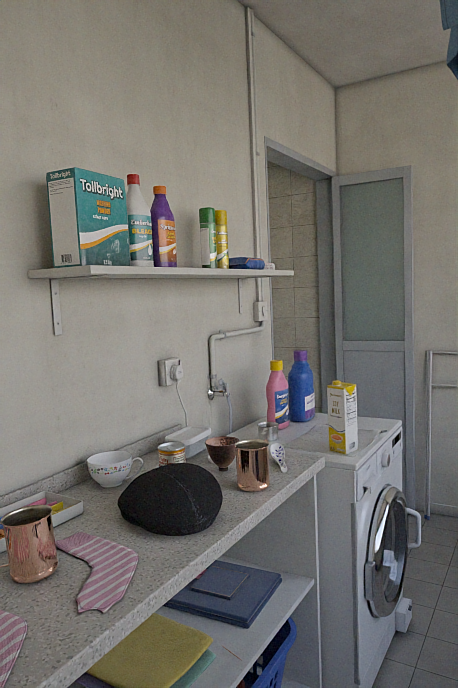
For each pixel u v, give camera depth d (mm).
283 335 3596
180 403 1909
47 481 1383
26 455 1342
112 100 1586
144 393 1735
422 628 2151
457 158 2934
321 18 2388
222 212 1882
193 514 1137
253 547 1781
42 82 1366
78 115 1472
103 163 1558
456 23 1382
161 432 1797
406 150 3064
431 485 3208
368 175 3094
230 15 2164
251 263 1998
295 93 2733
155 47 1756
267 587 1584
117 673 1219
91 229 1303
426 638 2089
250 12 2276
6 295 1285
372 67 2950
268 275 2056
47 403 1396
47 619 858
